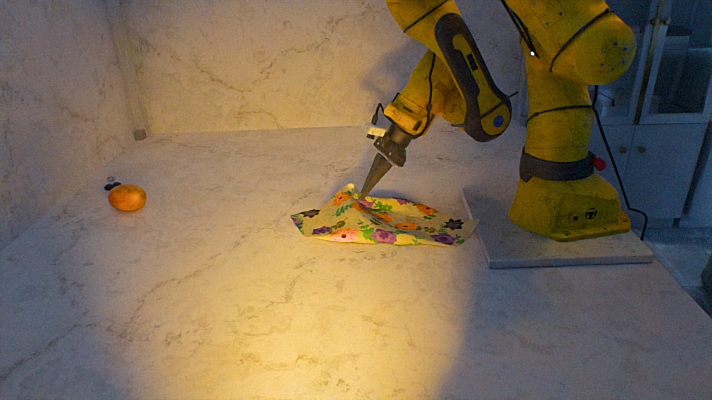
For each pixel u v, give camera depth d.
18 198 0.996
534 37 0.803
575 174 0.838
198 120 1.538
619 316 0.707
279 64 1.456
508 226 0.917
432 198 1.071
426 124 0.922
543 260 0.819
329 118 1.535
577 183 0.849
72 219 1.052
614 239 0.861
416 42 1.425
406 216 1.001
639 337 0.667
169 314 0.754
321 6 1.378
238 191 1.145
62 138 1.149
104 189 1.188
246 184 1.178
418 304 0.753
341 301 0.767
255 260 0.881
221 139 1.481
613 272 0.803
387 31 1.410
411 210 1.016
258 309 0.757
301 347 0.680
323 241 0.930
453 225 0.960
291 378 0.630
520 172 0.898
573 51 0.693
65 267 0.883
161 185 1.194
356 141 1.415
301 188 1.145
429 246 0.899
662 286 0.764
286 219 1.013
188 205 1.090
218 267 0.865
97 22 1.312
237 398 0.604
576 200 0.854
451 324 0.709
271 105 1.515
